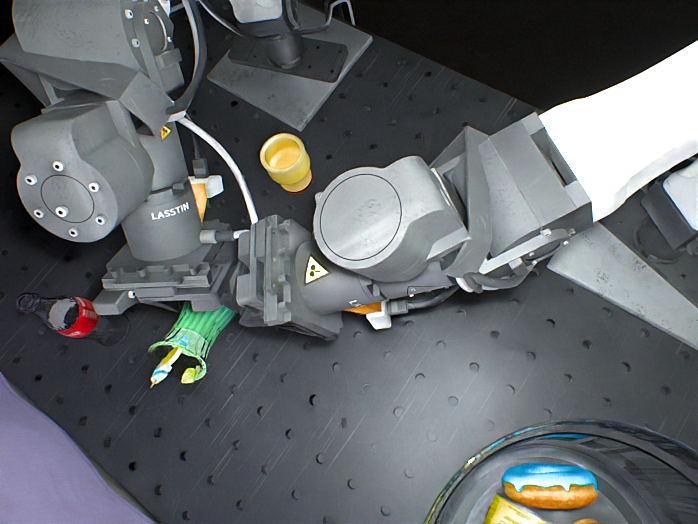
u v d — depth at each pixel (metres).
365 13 1.822
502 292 0.678
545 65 1.647
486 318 0.669
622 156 0.277
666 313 0.630
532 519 0.515
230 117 0.837
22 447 0.602
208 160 0.814
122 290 0.394
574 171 0.286
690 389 0.609
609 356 0.633
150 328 0.730
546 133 0.307
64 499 0.577
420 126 0.782
